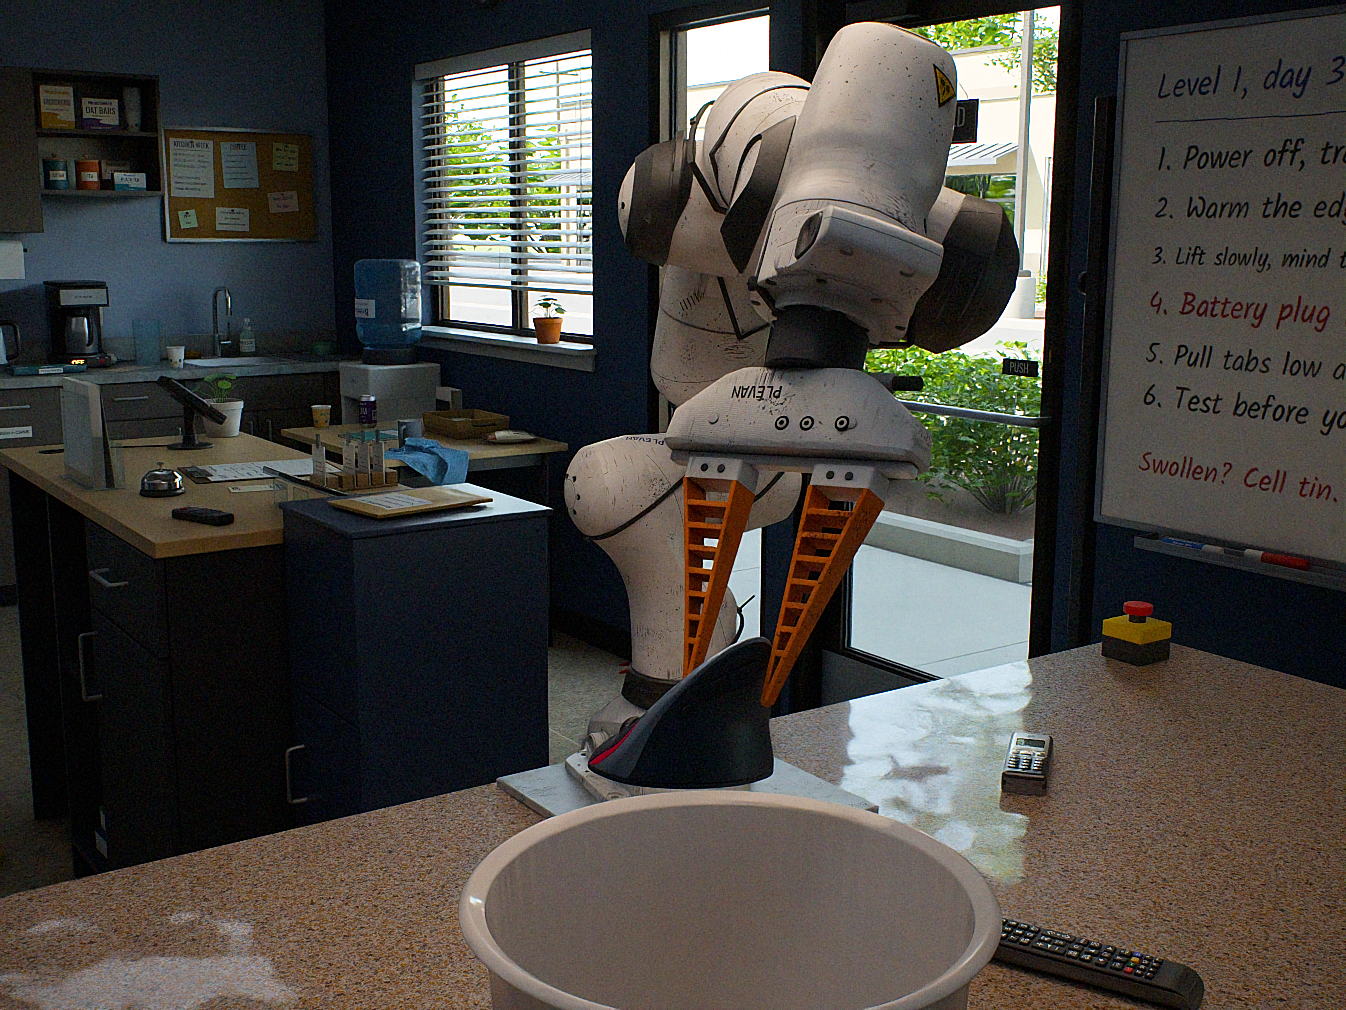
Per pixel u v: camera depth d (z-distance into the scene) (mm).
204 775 2636
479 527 2505
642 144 4779
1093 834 1498
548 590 5267
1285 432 2484
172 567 2547
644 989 899
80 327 6062
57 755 3739
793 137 830
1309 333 2431
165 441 3709
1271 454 2509
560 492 5432
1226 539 2594
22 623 3643
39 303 6249
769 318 809
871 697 1937
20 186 5829
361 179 6606
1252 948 1261
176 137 6450
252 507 2832
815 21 4064
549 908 851
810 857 887
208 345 6656
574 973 869
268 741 2696
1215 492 2607
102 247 6360
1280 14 2411
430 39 5923
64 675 3327
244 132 6616
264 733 2689
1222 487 2594
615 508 1441
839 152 793
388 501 2552
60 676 3324
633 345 4938
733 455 797
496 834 1494
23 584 3631
